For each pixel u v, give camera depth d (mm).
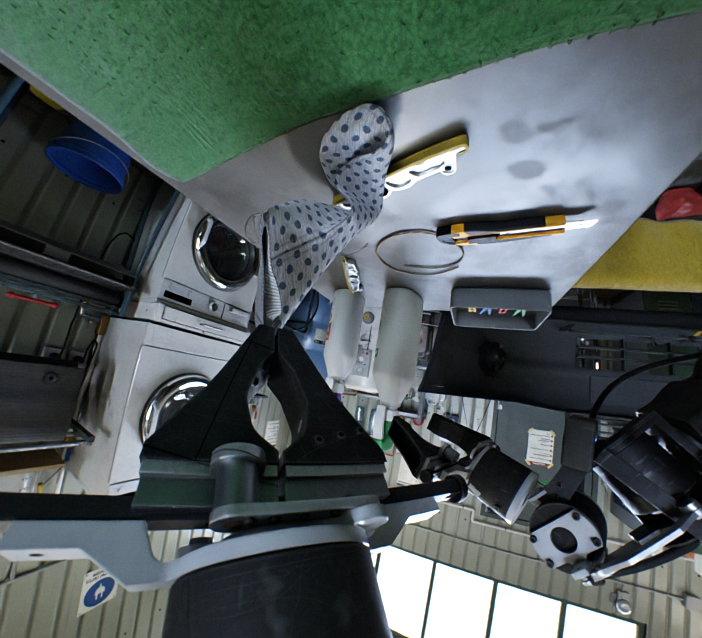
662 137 117
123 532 53
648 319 719
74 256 943
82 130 816
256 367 111
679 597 1324
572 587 1591
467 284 381
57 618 1001
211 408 85
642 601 1406
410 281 411
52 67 123
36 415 790
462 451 2189
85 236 1128
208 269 1248
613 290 1839
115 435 942
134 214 1326
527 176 171
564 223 194
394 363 411
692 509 130
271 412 2615
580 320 818
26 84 781
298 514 61
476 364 830
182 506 60
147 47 114
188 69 125
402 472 2332
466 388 776
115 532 52
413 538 2131
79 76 129
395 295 438
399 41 103
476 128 145
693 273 462
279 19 100
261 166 210
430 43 102
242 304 1538
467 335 803
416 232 271
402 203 233
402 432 302
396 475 2348
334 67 119
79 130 811
